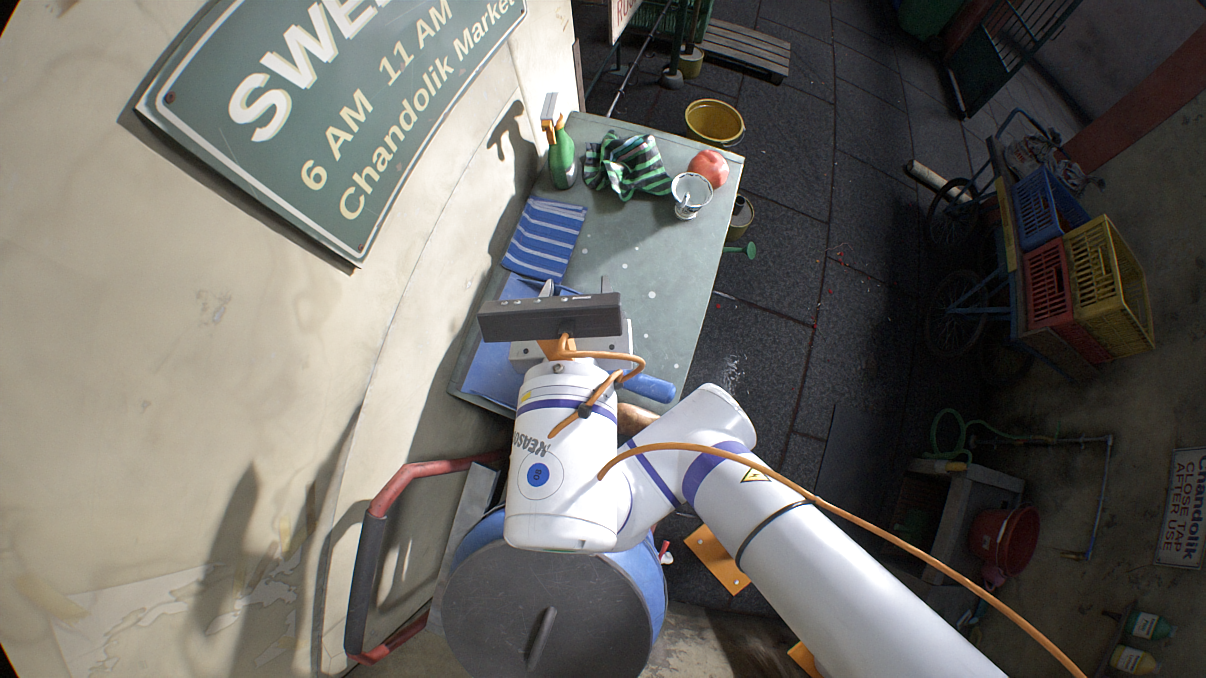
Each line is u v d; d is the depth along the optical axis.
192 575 0.162
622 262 0.730
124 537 0.095
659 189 0.748
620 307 0.313
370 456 0.483
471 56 0.379
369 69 0.249
